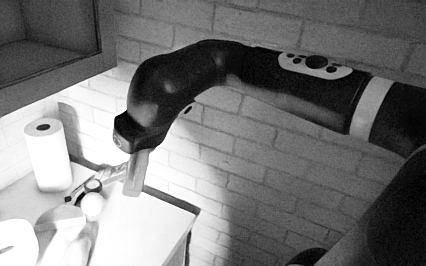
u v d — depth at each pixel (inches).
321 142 30.53
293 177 33.87
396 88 15.20
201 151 37.89
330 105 16.40
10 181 41.90
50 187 40.88
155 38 33.20
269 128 32.32
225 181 38.48
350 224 33.51
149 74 17.69
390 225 10.51
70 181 42.77
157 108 18.47
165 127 20.90
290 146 32.24
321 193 33.27
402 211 10.25
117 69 37.57
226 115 33.87
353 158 29.87
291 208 35.98
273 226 38.52
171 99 18.19
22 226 32.83
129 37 34.60
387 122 14.96
